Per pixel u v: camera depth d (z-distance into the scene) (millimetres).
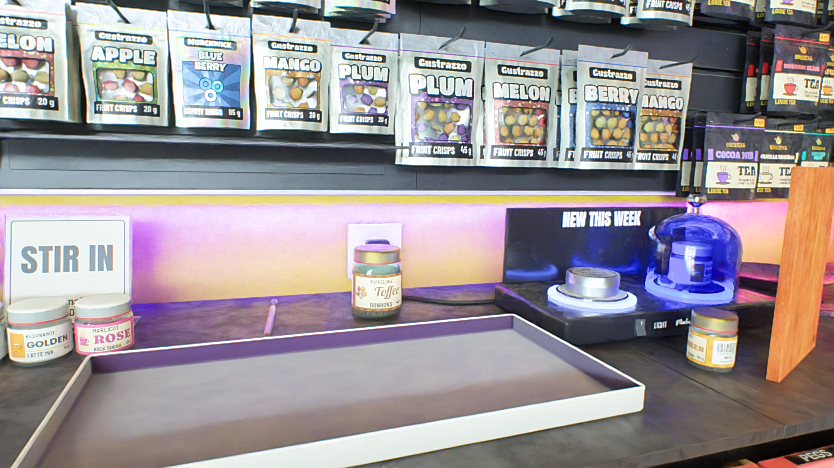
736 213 1019
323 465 328
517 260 698
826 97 939
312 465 326
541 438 378
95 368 460
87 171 635
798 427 410
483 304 728
